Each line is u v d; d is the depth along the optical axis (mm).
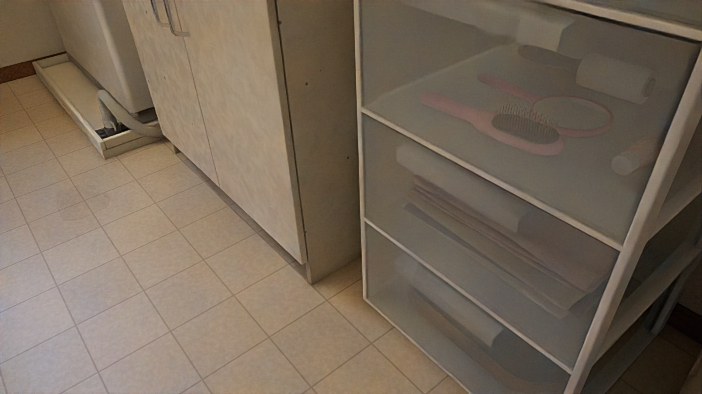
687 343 999
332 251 1146
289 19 797
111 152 1609
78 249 1278
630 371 955
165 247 1273
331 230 1109
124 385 968
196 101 1195
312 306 1106
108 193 1464
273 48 804
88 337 1061
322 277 1168
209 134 1221
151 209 1397
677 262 842
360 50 763
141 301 1134
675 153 465
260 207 1153
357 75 791
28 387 972
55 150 1664
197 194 1445
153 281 1181
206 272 1199
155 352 1025
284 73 844
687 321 998
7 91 2040
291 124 901
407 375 964
